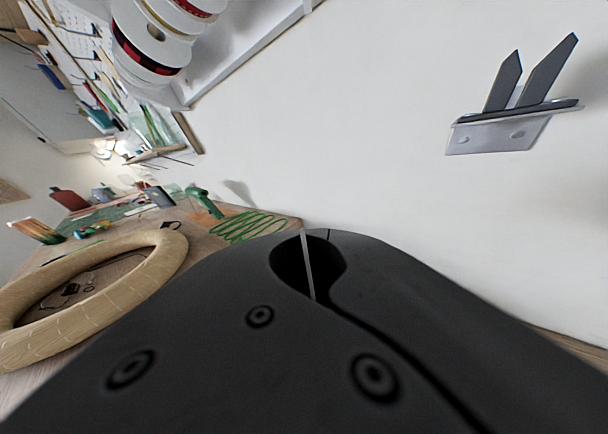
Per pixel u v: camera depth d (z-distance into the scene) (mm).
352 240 58
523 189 171
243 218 519
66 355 219
